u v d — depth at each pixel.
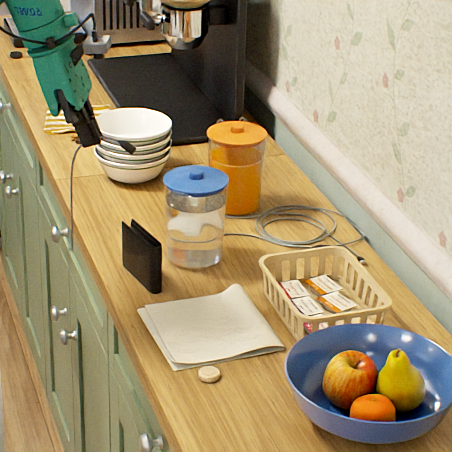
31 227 2.922
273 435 1.615
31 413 3.077
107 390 2.162
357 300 1.925
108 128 2.333
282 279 1.993
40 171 2.639
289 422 1.642
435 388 1.671
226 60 2.518
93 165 2.381
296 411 1.665
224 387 1.712
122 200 2.244
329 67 2.235
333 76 2.222
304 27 2.331
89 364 2.360
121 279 1.980
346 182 2.179
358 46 2.100
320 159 2.304
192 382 1.721
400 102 1.968
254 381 1.728
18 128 2.932
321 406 1.656
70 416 2.628
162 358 1.775
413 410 1.657
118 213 2.195
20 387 3.178
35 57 1.774
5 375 3.226
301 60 2.367
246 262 2.042
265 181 2.334
